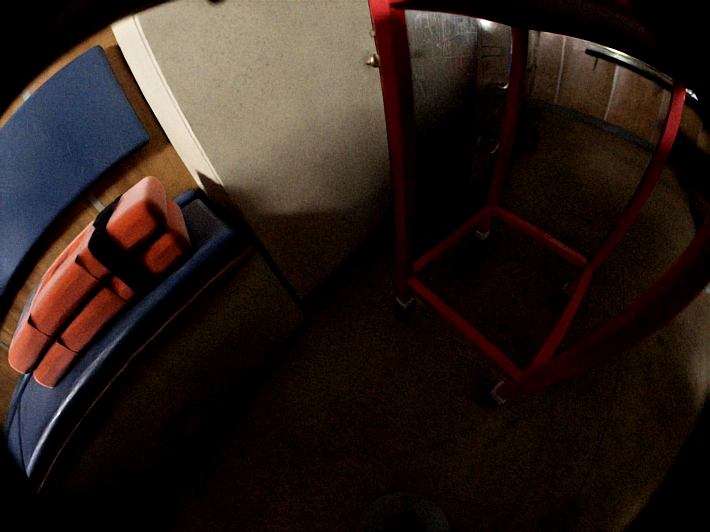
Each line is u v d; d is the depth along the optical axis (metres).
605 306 0.478
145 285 0.271
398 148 0.269
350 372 0.578
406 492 0.353
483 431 0.406
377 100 0.521
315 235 0.584
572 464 0.274
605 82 0.985
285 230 0.501
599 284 0.528
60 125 0.215
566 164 0.991
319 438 0.478
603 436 0.276
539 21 0.197
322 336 0.666
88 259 0.198
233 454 0.469
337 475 0.412
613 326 0.133
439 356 0.553
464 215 0.874
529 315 0.552
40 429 0.128
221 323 0.410
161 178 0.496
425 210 0.942
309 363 0.617
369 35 0.395
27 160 0.175
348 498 0.372
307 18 0.287
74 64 0.168
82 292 0.202
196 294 0.327
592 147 1.091
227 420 0.536
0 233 0.154
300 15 0.276
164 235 0.274
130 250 0.240
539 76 1.478
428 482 0.365
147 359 0.304
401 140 0.256
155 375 0.325
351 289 0.757
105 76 0.245
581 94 1.271
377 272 0.780
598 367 0.388
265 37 0.265
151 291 0.286
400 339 0.610
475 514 0.287
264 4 0.227
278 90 0.335
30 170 0.191
